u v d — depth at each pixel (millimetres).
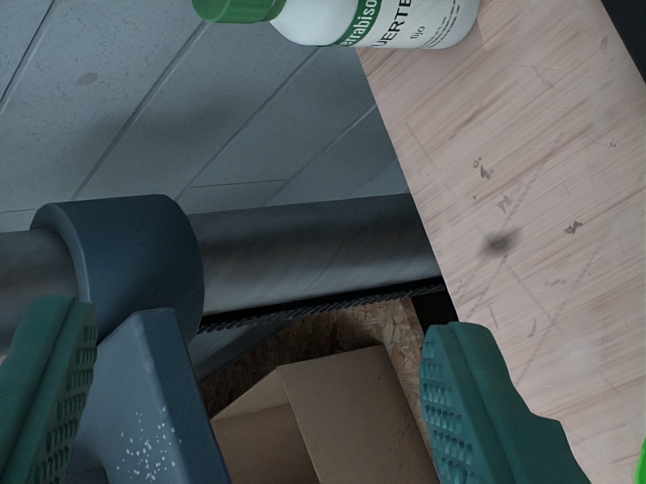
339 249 799
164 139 916
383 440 1439
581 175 333
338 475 1371
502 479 129
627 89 314
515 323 364
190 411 547
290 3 321
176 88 828
